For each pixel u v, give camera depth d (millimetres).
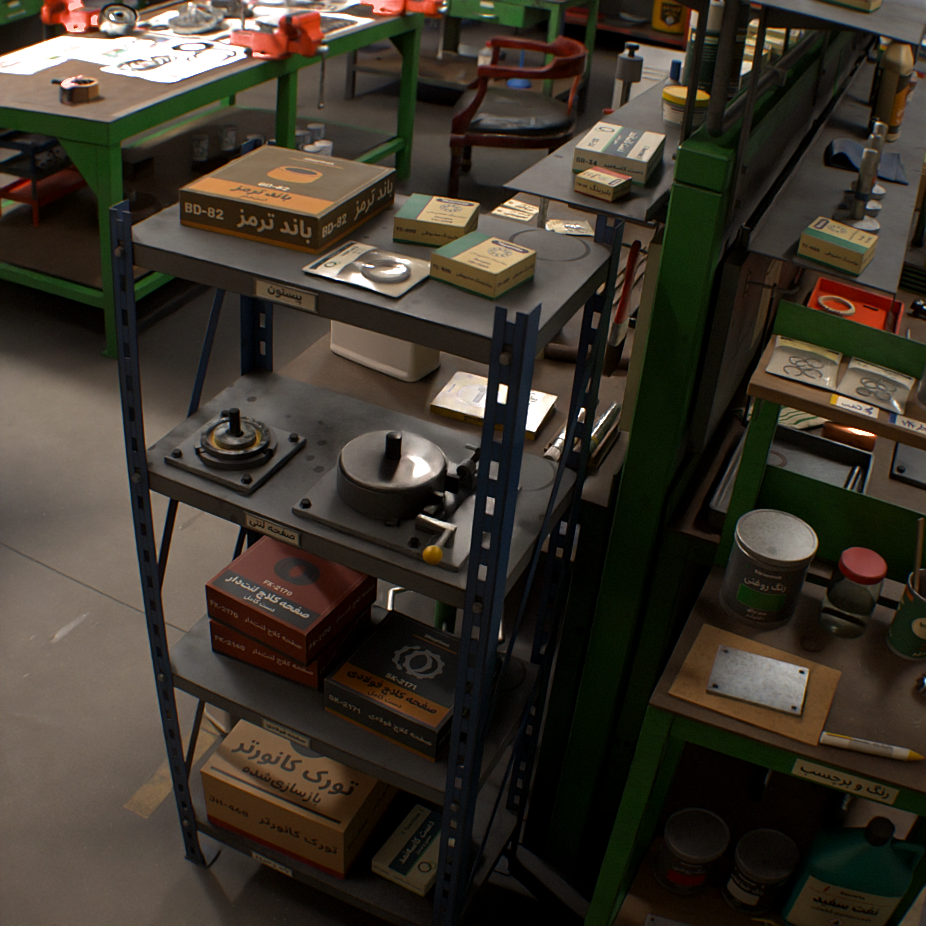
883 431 1263
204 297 4093
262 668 1793
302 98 6379
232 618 1755
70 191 4139
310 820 1854
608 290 1456
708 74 2000
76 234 3991
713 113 1362
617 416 1916
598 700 1895
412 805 2085
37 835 2062
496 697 1557
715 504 1696
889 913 1693
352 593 1776
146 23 4357
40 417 3335
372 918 2017
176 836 2122
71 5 4220
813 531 1480
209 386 3570
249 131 5111
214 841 2126
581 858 2185
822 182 1741
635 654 1831
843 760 1293
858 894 1680
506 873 2135
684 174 1390
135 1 8927
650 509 1663
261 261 1325
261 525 1500
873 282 1407
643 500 1660
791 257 1442
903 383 1329
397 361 1936
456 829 1655
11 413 3339
